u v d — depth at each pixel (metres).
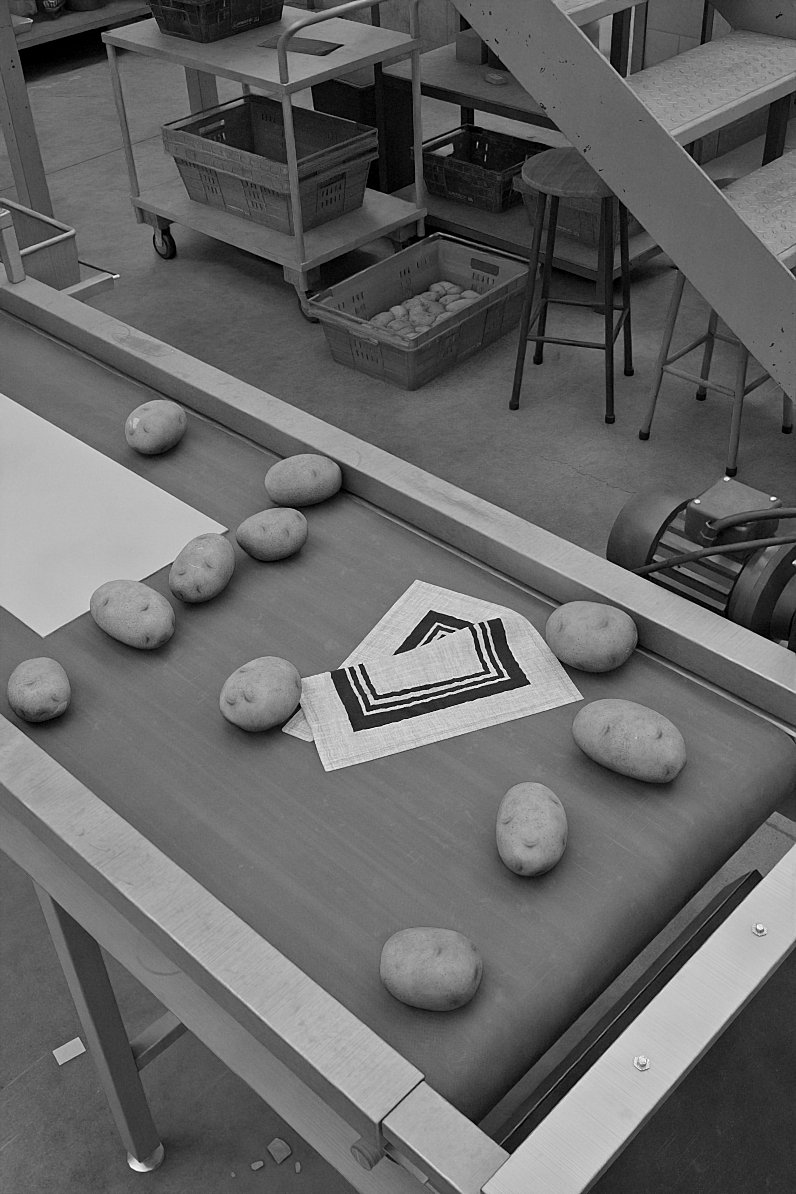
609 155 2.640
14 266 2.229
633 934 1.231
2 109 4.180
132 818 1.337
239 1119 1.955
